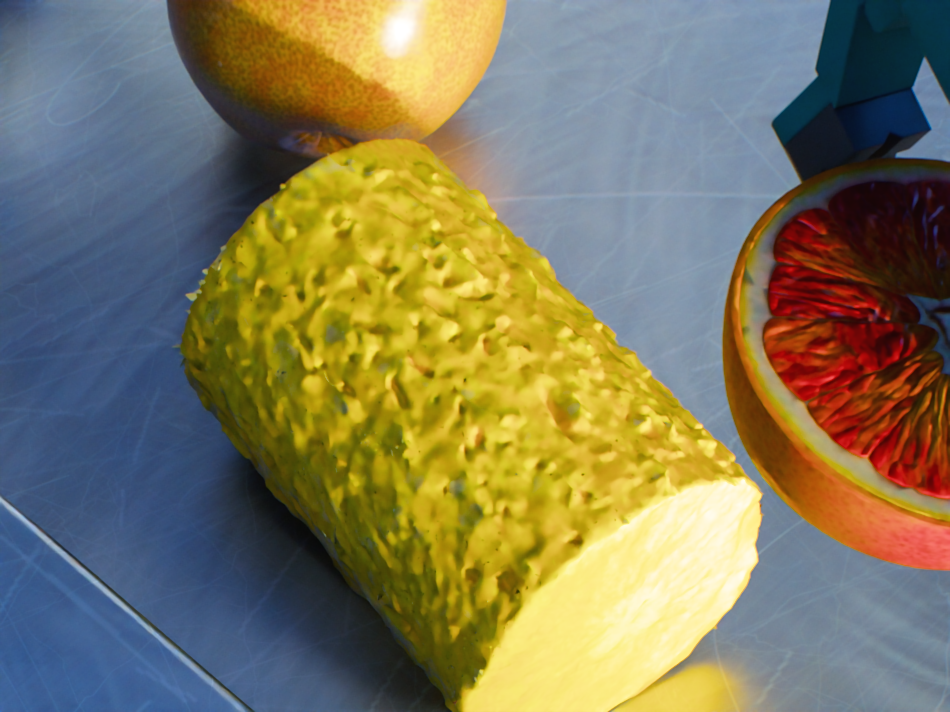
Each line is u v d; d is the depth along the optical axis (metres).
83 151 0.699
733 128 0.691
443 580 0.554
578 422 0.549
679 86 0.698
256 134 0.665
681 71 0.701
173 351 0.666
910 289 0.412
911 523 0.395
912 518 0.394
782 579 0.625
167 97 0.706
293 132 0.659
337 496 0.575
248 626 0.627
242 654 0.623
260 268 0.584
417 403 0.559
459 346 0.562
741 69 0.700
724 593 0.595
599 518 0.538
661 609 0.578
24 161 0.698
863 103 0.423
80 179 0.694
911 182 0.423
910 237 0.417
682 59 0.703
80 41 0.717
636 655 0.592
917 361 0.406
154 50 0.714
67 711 0.546
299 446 0.581
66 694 0.548
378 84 0.631
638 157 0.688
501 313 0.567
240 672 0.621
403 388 0.562
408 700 0.615
